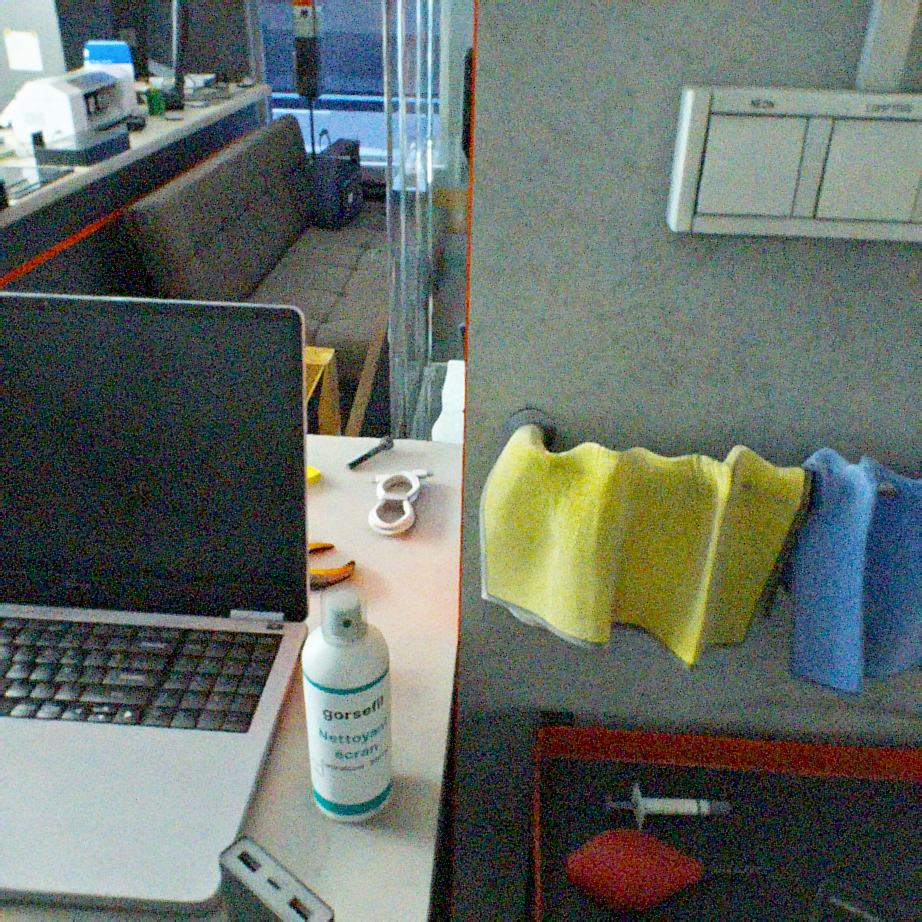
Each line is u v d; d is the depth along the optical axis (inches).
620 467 23.28
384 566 33.48
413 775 24.92
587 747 30.65
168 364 27.38
